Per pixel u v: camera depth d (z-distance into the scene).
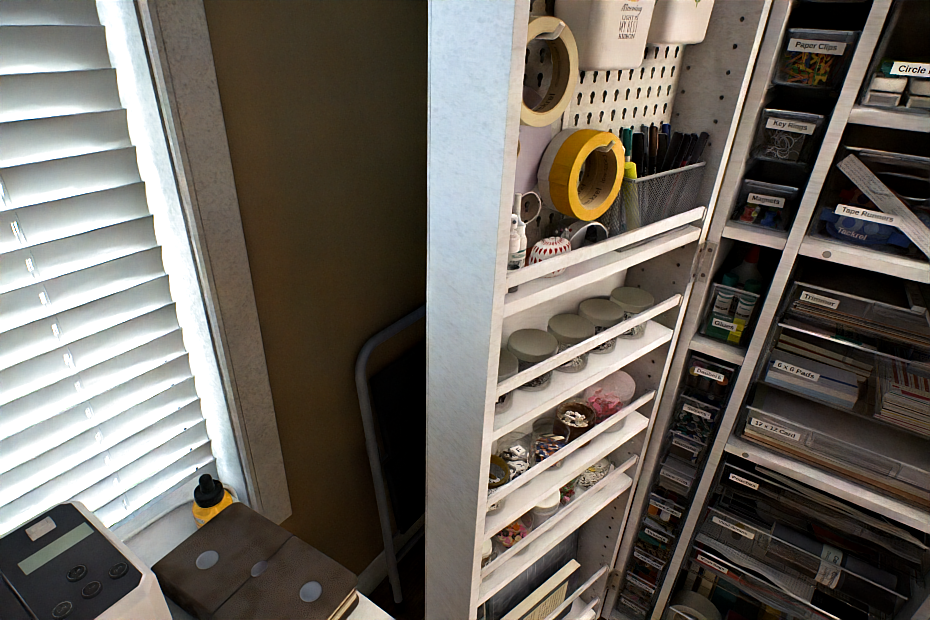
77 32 0.582
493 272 0.557
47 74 0.571
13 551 0.527
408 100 0.990
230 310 0.794
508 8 0.442
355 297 1.038
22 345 0.638
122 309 0.723
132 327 0.737
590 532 1.251
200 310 0.778
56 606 0.478
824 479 0.903
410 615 1.403
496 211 0.526
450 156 0.556
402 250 1.116
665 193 0.767
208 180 0.702
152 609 0.512
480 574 0.829
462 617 0.876
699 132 0.787
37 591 0.493
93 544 0.537
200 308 0.776
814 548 1.039
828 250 0.763
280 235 0.843
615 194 0.686
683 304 0.895
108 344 0.721
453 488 0.767
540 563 1.201
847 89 0.682
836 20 0.830
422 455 1.349
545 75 0.616
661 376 0.966
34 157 0.593
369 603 0.656
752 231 0.810
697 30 0.649
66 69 0.592
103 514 0.790
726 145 0.765
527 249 0.707
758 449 0.959
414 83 0.989
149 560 0.694
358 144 0.921
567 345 0.829
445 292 0.637
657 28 0.620
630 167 0.682
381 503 1.237
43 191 0.609
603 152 0.667
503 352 0.723
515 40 0.451
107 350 0.724
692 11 0.627
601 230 0.721
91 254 0.670
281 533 0.689
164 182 0.694
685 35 0.638
